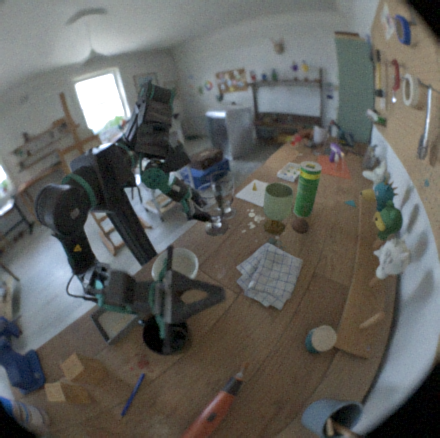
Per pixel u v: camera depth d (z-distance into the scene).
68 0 0.514
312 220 0.488
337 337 0.193
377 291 0.223
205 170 2.442
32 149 2.456
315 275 0.341
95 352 0.254
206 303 0.206
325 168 0.730
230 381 0.183
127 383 0.198
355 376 0.108
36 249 1.967
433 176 0.139
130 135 0.449
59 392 0.100
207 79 3.958
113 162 0.391
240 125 2.899
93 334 0.295
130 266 1.554
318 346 0.184
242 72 3.236
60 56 1.682
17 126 2.011
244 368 0.215
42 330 0.896
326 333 0.197
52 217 0.237
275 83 2.927
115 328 0.303
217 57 3.356
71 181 0.294
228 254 0.459
